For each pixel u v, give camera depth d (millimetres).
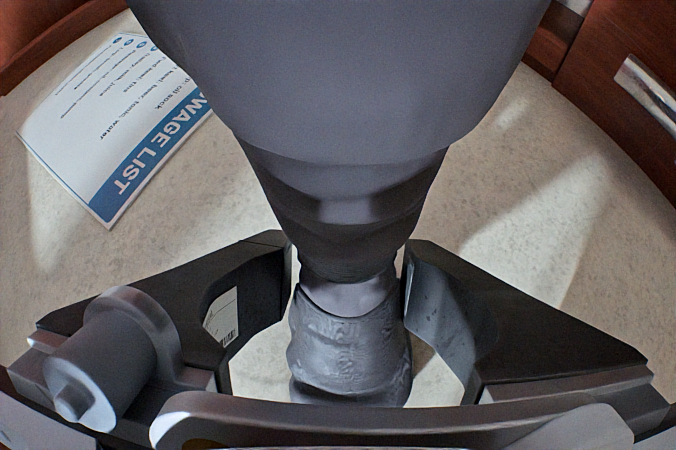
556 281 144
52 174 172
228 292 81
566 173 172
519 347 56
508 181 168
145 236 155
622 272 144
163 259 149
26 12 213
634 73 120
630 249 150
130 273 146
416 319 104
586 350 53
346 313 95
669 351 123
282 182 53
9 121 211
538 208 161
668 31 103
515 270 146
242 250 97
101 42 252
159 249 152
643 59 130
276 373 128
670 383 115
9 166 183
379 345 105
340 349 104
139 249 151
